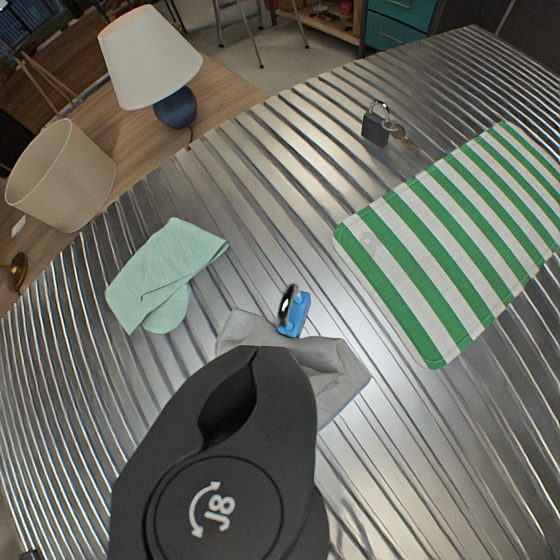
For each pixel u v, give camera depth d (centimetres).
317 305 26.9
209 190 33.3
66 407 29.5
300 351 23.0
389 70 35.1
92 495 24.7
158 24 35.7
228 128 36.2
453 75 32.9
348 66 36.7
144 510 5.0
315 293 27.4
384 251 26.7
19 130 194.8
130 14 36.8
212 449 7.2
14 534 105.2
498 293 23.1
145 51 37.4
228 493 5.7
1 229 76.1
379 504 20.1
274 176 32.0
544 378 19.7
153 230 33.3
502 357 21.6
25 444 28.4
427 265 25.5
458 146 28.9
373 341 24.9
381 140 29.3
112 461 25.9
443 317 23.8
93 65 197.0
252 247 31.2
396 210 27.7
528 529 15.3
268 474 6.3
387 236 27.1
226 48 197.0
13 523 24.8
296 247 28.9
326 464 22.3
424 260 25.7
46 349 32.1
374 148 30.8
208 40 211.1
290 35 187.0
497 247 24.3
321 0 176.0
